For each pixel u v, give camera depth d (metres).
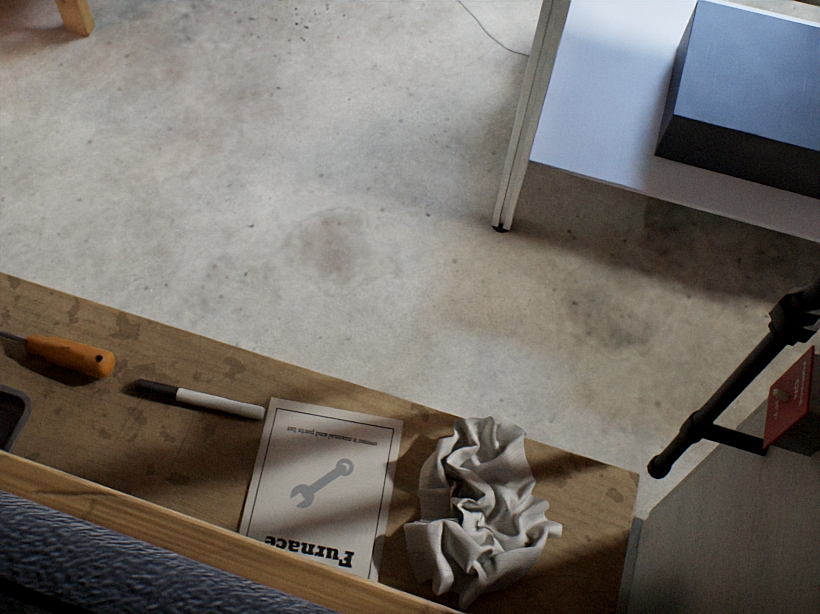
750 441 1.178
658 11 2.115
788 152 1.777
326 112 2.268
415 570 0.906
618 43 2.068
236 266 2.056
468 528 0.893
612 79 2.016
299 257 2.066
